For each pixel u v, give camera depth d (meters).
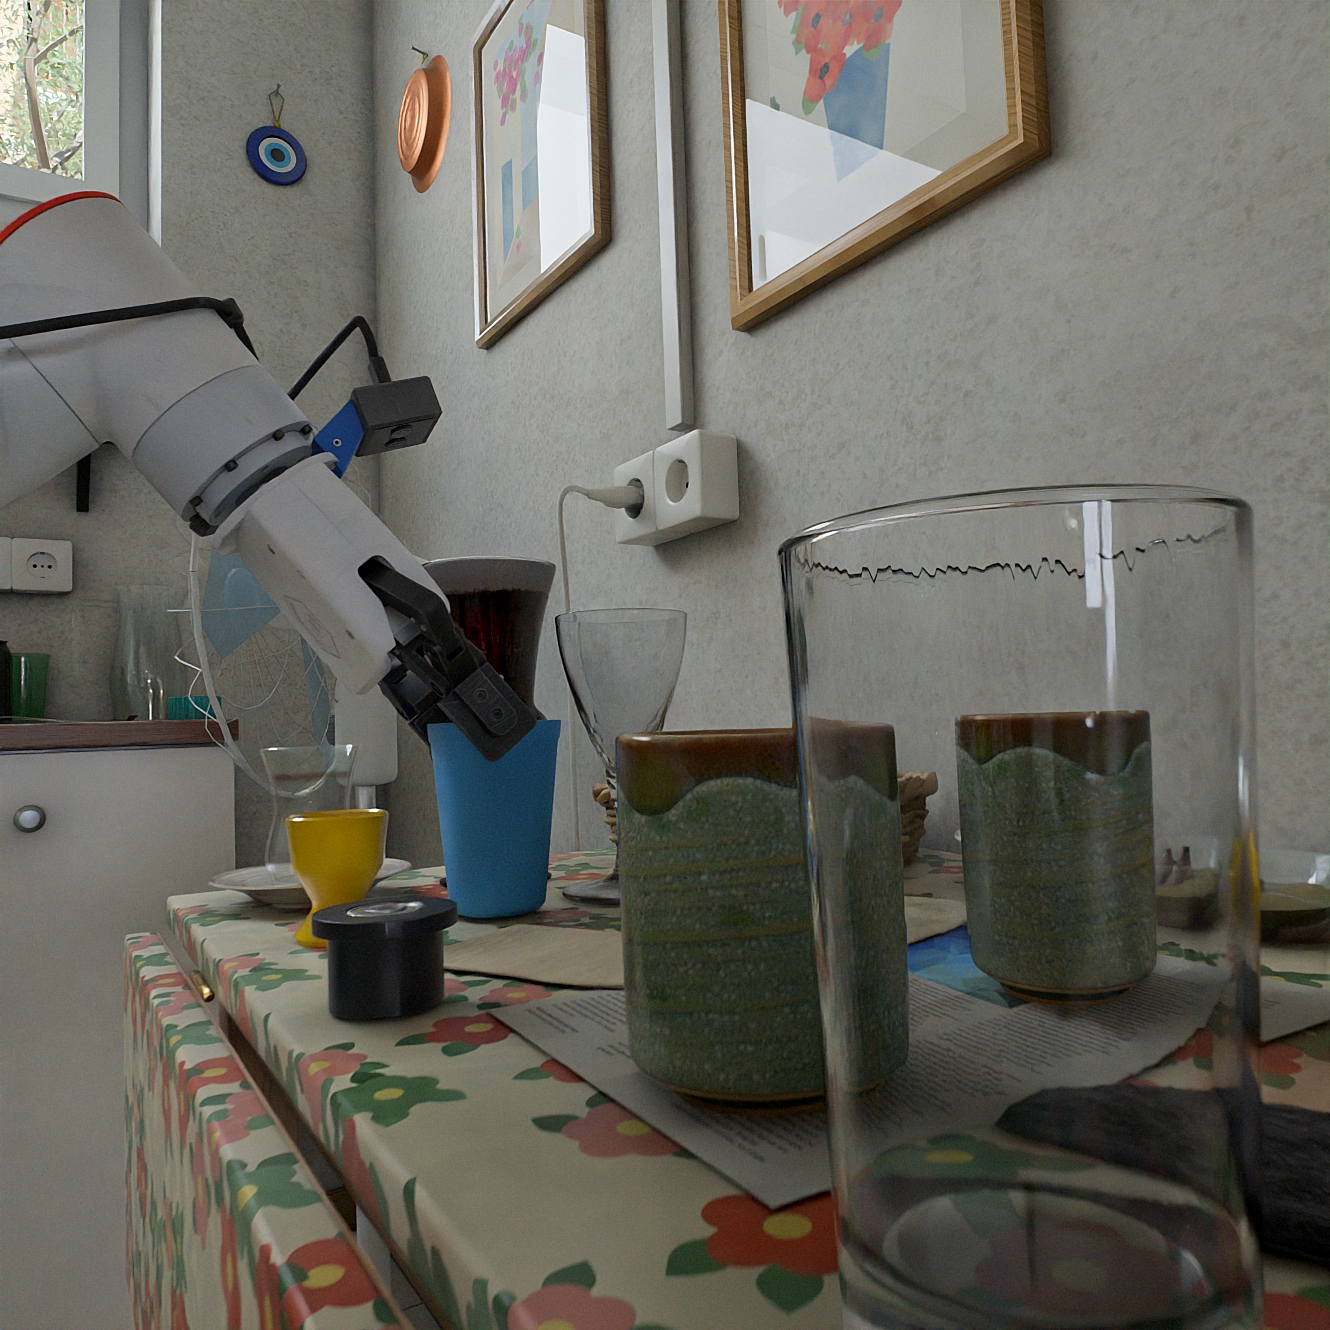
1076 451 0.589
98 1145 1.174
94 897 1.190
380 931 0.332
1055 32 0.602
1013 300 0.628
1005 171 0.622
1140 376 0.555
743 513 0.869
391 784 1.727
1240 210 0.509
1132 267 0.560
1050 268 0.605
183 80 1.660
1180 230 0.536
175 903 0.593
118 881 1.204
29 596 1.495
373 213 1.821
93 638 1.537
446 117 1.497
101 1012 1.185
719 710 0.898
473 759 0.498
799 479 0.805
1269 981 0.343
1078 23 0.589
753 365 0.857
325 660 0.534
